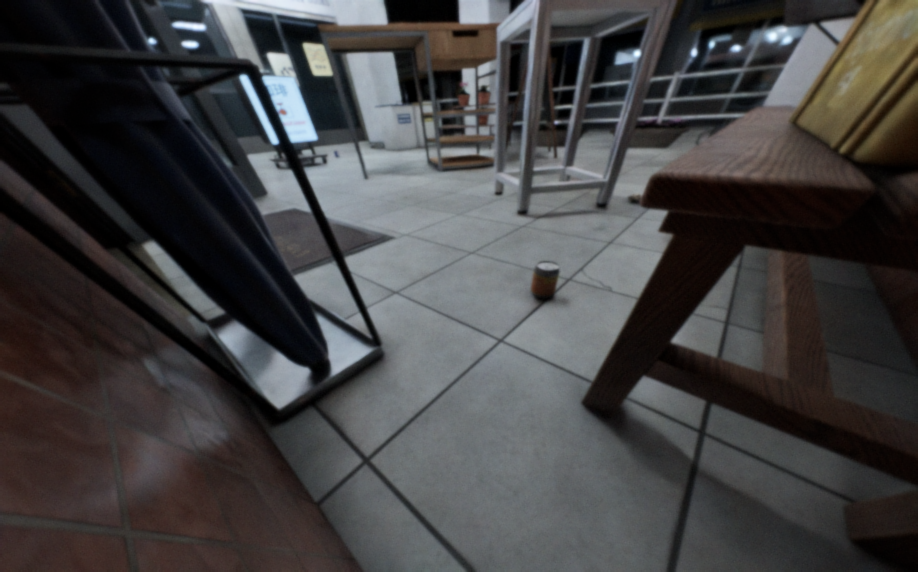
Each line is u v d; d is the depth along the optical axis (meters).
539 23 0.764
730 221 0.182
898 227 0.108
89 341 0.190
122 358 0.211
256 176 1.663
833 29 1.908
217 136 1.445
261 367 0.505
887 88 0.132
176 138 0.230
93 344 0.192
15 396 0.109
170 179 0.232
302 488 0.324
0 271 0.170
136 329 0.291
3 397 0.104
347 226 1.146
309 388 0.459
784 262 0.430
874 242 0.151
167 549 0.110
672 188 0.144
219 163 0.274
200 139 0.257
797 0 0.952
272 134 2.588
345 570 0.236
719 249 0.195
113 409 0.152
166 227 0.249
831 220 0.117
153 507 0.121
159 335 0.345
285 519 0.220
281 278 0.347
